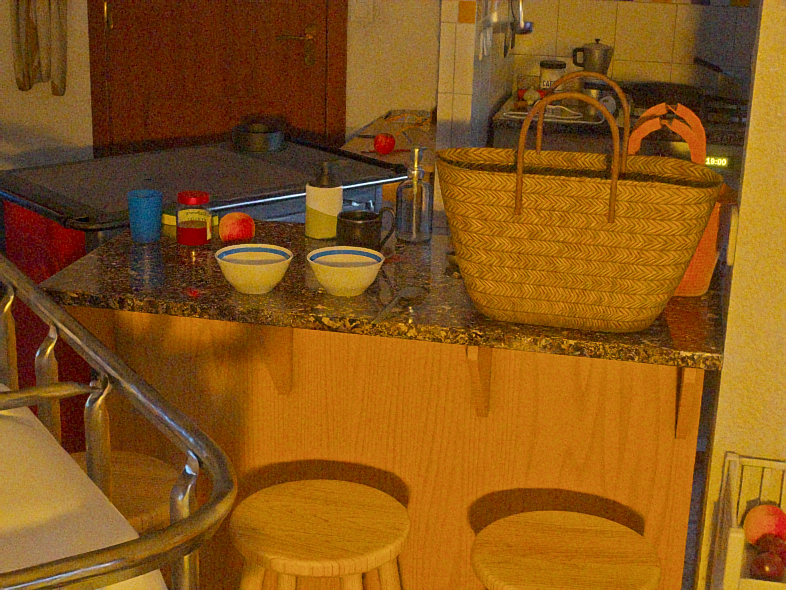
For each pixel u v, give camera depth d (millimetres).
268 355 2399
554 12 4713
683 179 2316
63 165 3589
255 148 3817
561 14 4710
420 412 2527
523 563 2039
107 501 1172
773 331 2143
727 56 4632
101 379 1313
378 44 4882
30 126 5277
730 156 4124
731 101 4487
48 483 1135
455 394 2501
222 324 2561
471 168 2378
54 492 1118
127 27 5068
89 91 5179
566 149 4253
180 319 2577
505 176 2150
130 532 1120
